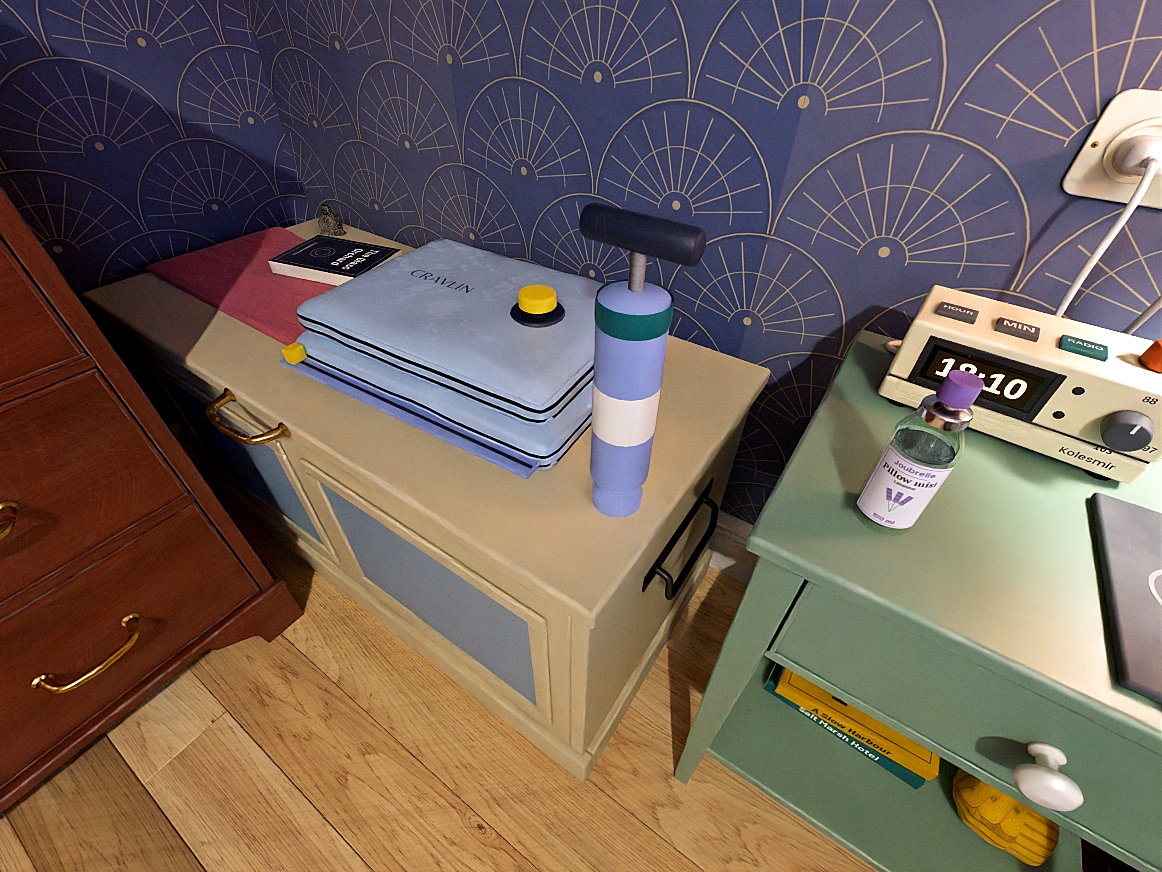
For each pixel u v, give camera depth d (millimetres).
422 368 561
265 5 922
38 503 575
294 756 792
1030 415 426
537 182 804
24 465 552
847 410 488
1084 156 458
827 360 699
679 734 826
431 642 853
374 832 725
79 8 791
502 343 564
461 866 699
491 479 550
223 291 845
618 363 391
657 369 403
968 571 357
